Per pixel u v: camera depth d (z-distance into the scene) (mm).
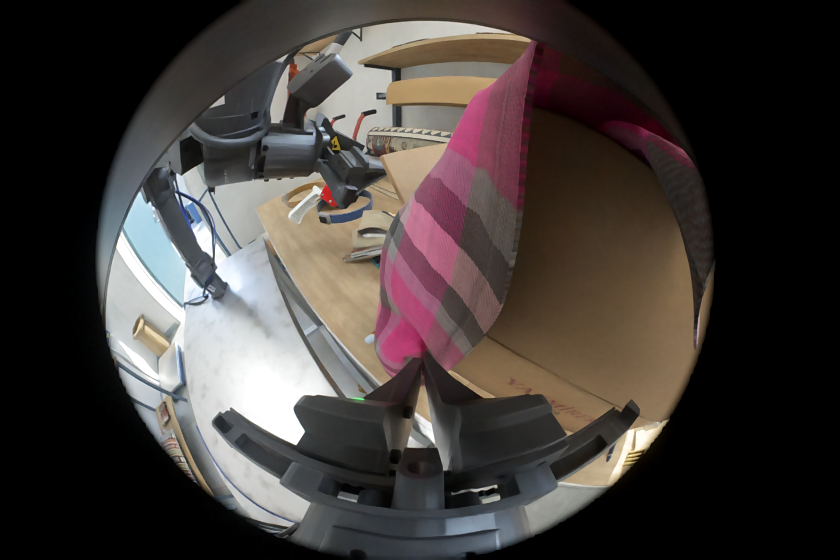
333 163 142
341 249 366
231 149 73
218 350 228
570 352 59
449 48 316
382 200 523
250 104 60
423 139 479
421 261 66
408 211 76
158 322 549
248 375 212
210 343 232
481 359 134
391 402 52
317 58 74
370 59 436
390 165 93
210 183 79
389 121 883
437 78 424
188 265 229
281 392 207
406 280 79
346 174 134
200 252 245
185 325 238
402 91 521
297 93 79
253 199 1247
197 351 205
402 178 99
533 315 66
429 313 71
